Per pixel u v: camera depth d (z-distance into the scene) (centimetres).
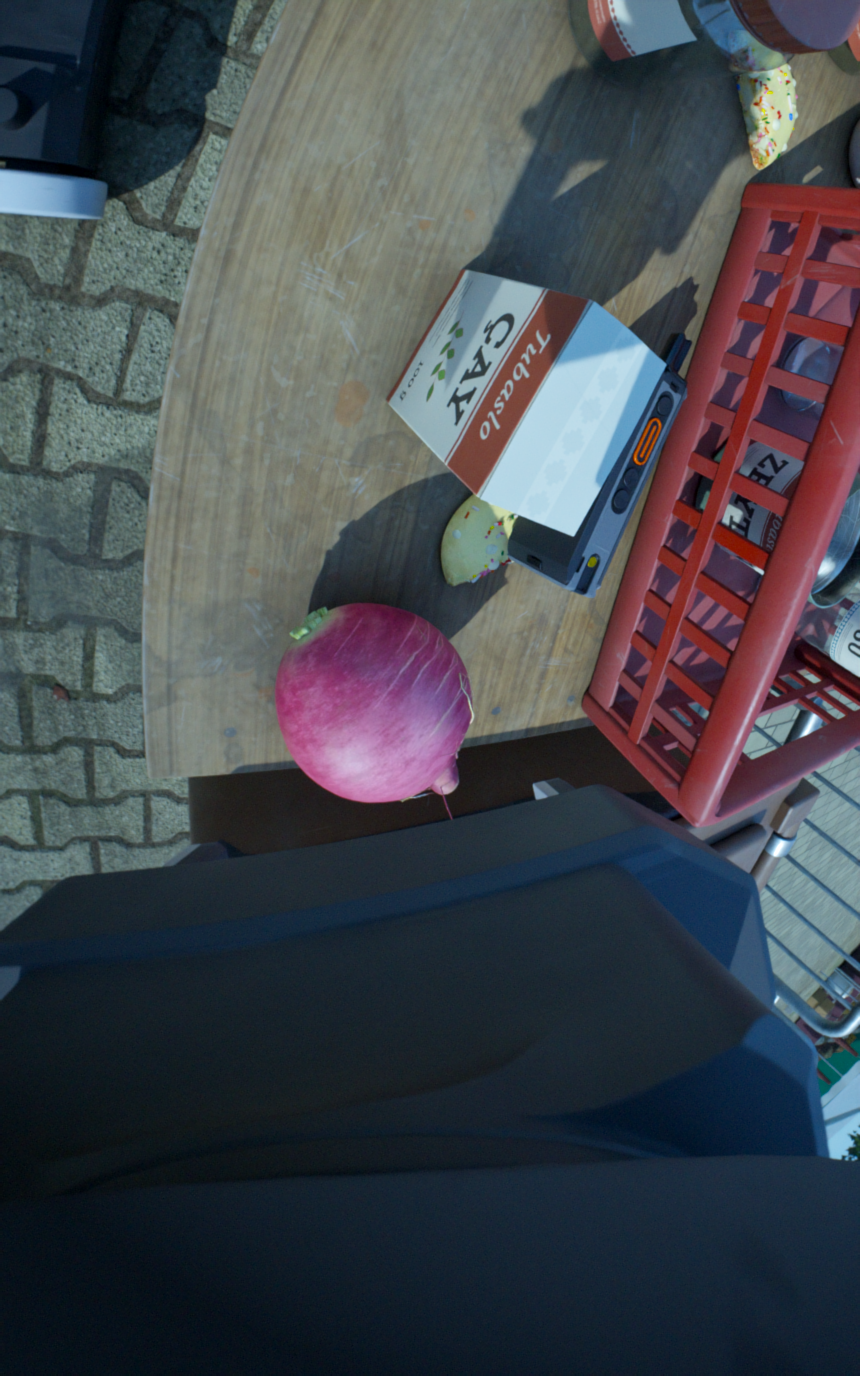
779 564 31.9
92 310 61.3
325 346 23.3
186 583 21.7
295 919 5.1
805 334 32.5
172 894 5.2
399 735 22.2
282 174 19.5
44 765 68.3
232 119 65.7
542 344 19.3
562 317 19.2
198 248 18.3
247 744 25.8
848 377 30.0
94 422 65.8
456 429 20.7
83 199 47.2
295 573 25.5
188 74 58.8
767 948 7.8
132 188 59.7
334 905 5.4
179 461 20.3
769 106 32.8
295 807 33.9
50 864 70.2
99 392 65.5
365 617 24.3
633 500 30.5
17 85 34.8
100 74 44.2
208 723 24.0
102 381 65.1
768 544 38.0
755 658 32.4
